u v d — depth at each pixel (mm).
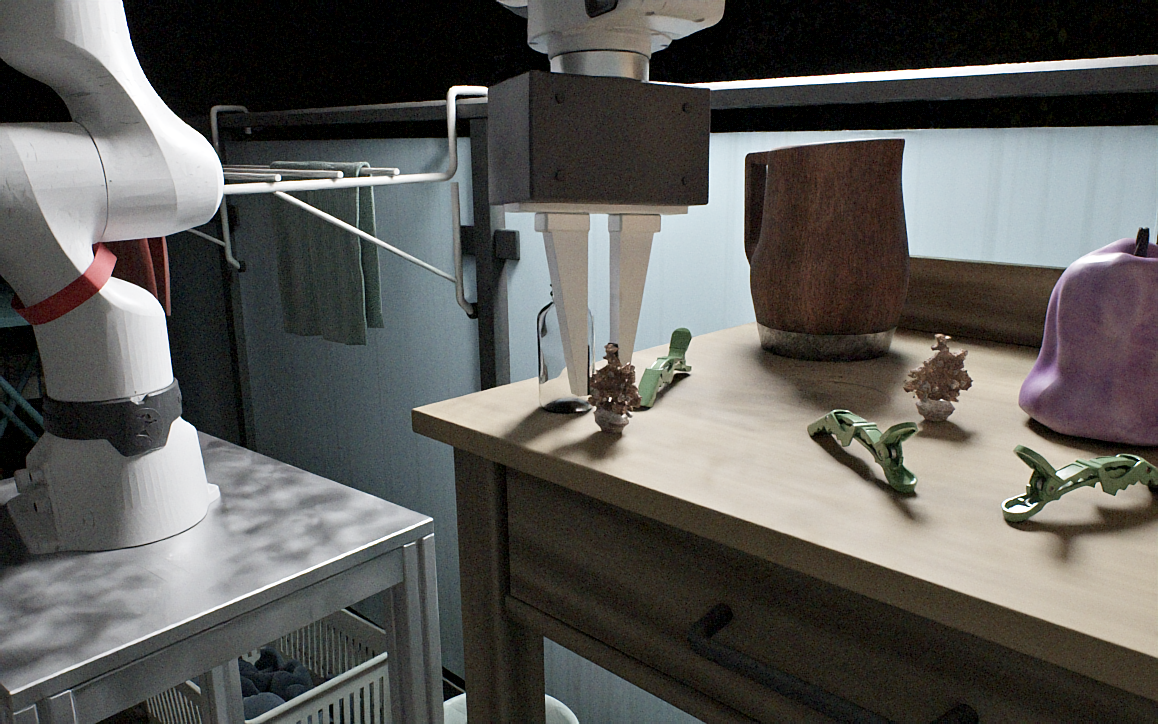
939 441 573
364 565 874
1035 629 368
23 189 773
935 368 604
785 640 490
